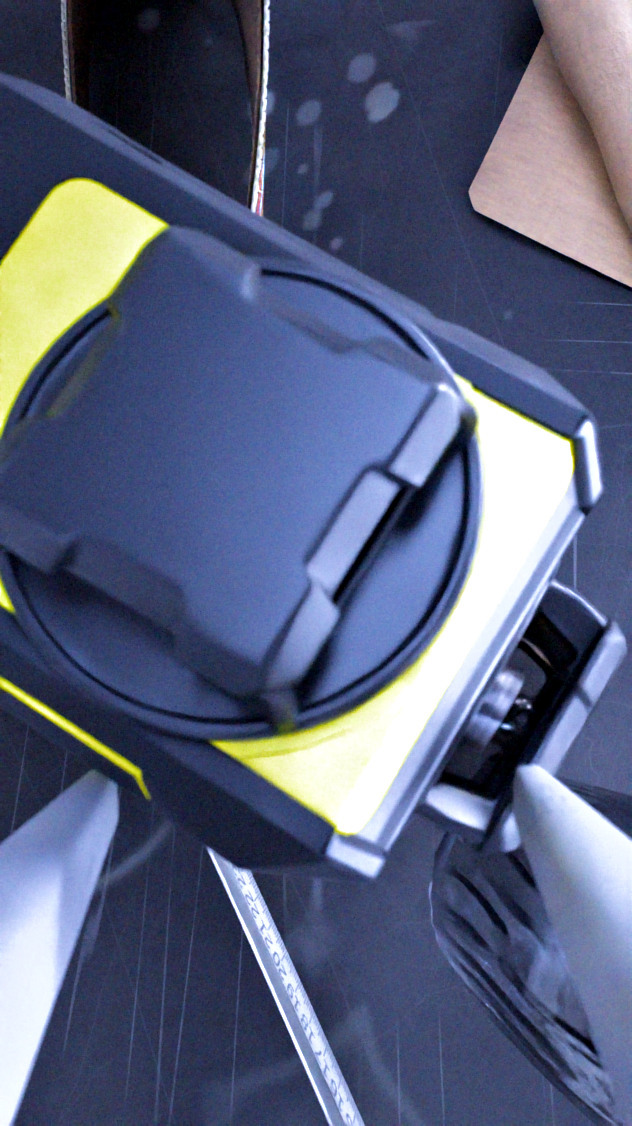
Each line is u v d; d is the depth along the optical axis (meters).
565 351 0.364
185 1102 0.312
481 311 0.364
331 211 0.366
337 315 0.126
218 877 0.323
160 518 0.104
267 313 0.108
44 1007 0.109
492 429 0.125
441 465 0.120
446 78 0.377
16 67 0.364
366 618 0.117
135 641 0.118
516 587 0.135
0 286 0.132
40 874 0.113
